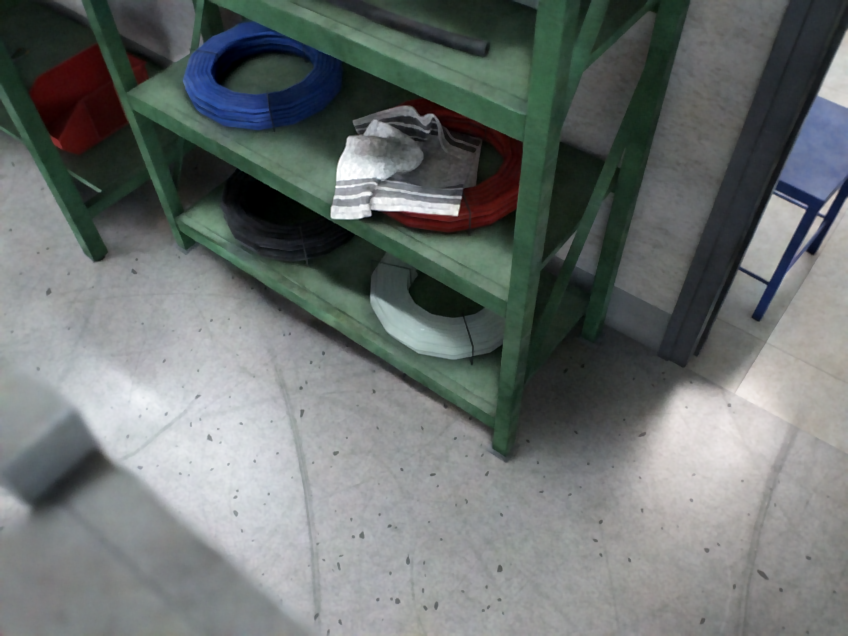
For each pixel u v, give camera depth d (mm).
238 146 1715
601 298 1902
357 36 1223
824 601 1623
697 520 1739
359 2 1246
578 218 1553
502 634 1596
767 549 1694
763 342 2039
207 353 2058
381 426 1908
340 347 2060
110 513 325
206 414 1940
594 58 1197
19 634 295
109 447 1888
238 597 302
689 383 1965
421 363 1852
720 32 1359
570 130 1720
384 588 1660
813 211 1762
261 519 1764
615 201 1664
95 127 2296
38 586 307
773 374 1977
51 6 2929
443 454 1856
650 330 1988
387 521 1754
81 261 2276
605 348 2039
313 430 1905
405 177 1564
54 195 2077
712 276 1730
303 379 1999
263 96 1732
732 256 1659
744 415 1904
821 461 1822
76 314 2151
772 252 2237
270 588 1666
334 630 1609
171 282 2217
